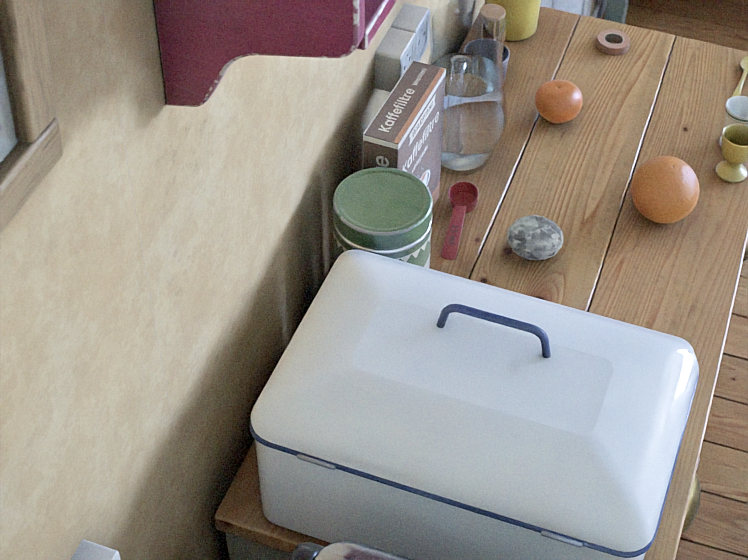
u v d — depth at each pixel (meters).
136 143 0.903
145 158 0.923
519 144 1.616
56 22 0.754
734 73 1.724
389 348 1.139
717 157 1.601
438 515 1.106
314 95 1.257
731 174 1.566
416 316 1.166
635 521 1.031
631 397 1.105
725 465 2.321
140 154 0.914
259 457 1.154
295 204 1.287
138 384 1.016
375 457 1.086
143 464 1.068
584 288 1.442
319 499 1.158
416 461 1.075
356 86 1.387
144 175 0.929
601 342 1.148
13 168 0.717
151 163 0.935
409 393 1.105
